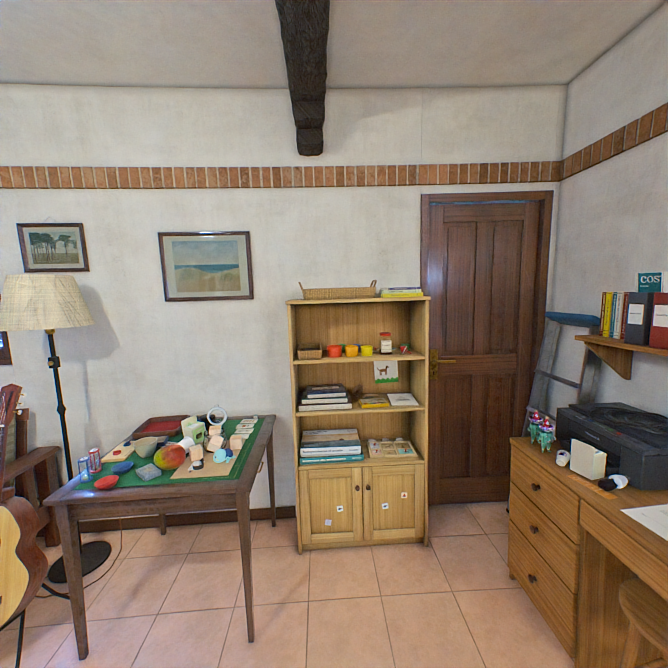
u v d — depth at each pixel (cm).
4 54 158.7
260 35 148.1
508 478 227.5
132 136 185.2
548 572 138.9
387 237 199.3
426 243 199.7
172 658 139.6
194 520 216.5
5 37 148.8
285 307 201.9
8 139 182.8
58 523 131.5
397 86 186.9
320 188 193.6
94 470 146.3
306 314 200.3
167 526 216.1
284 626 150.2
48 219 189.0
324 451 184.7
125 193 189.0
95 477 142.5
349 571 177.4
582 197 183.6
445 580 170.8
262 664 135.8
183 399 206.6
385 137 191.6
